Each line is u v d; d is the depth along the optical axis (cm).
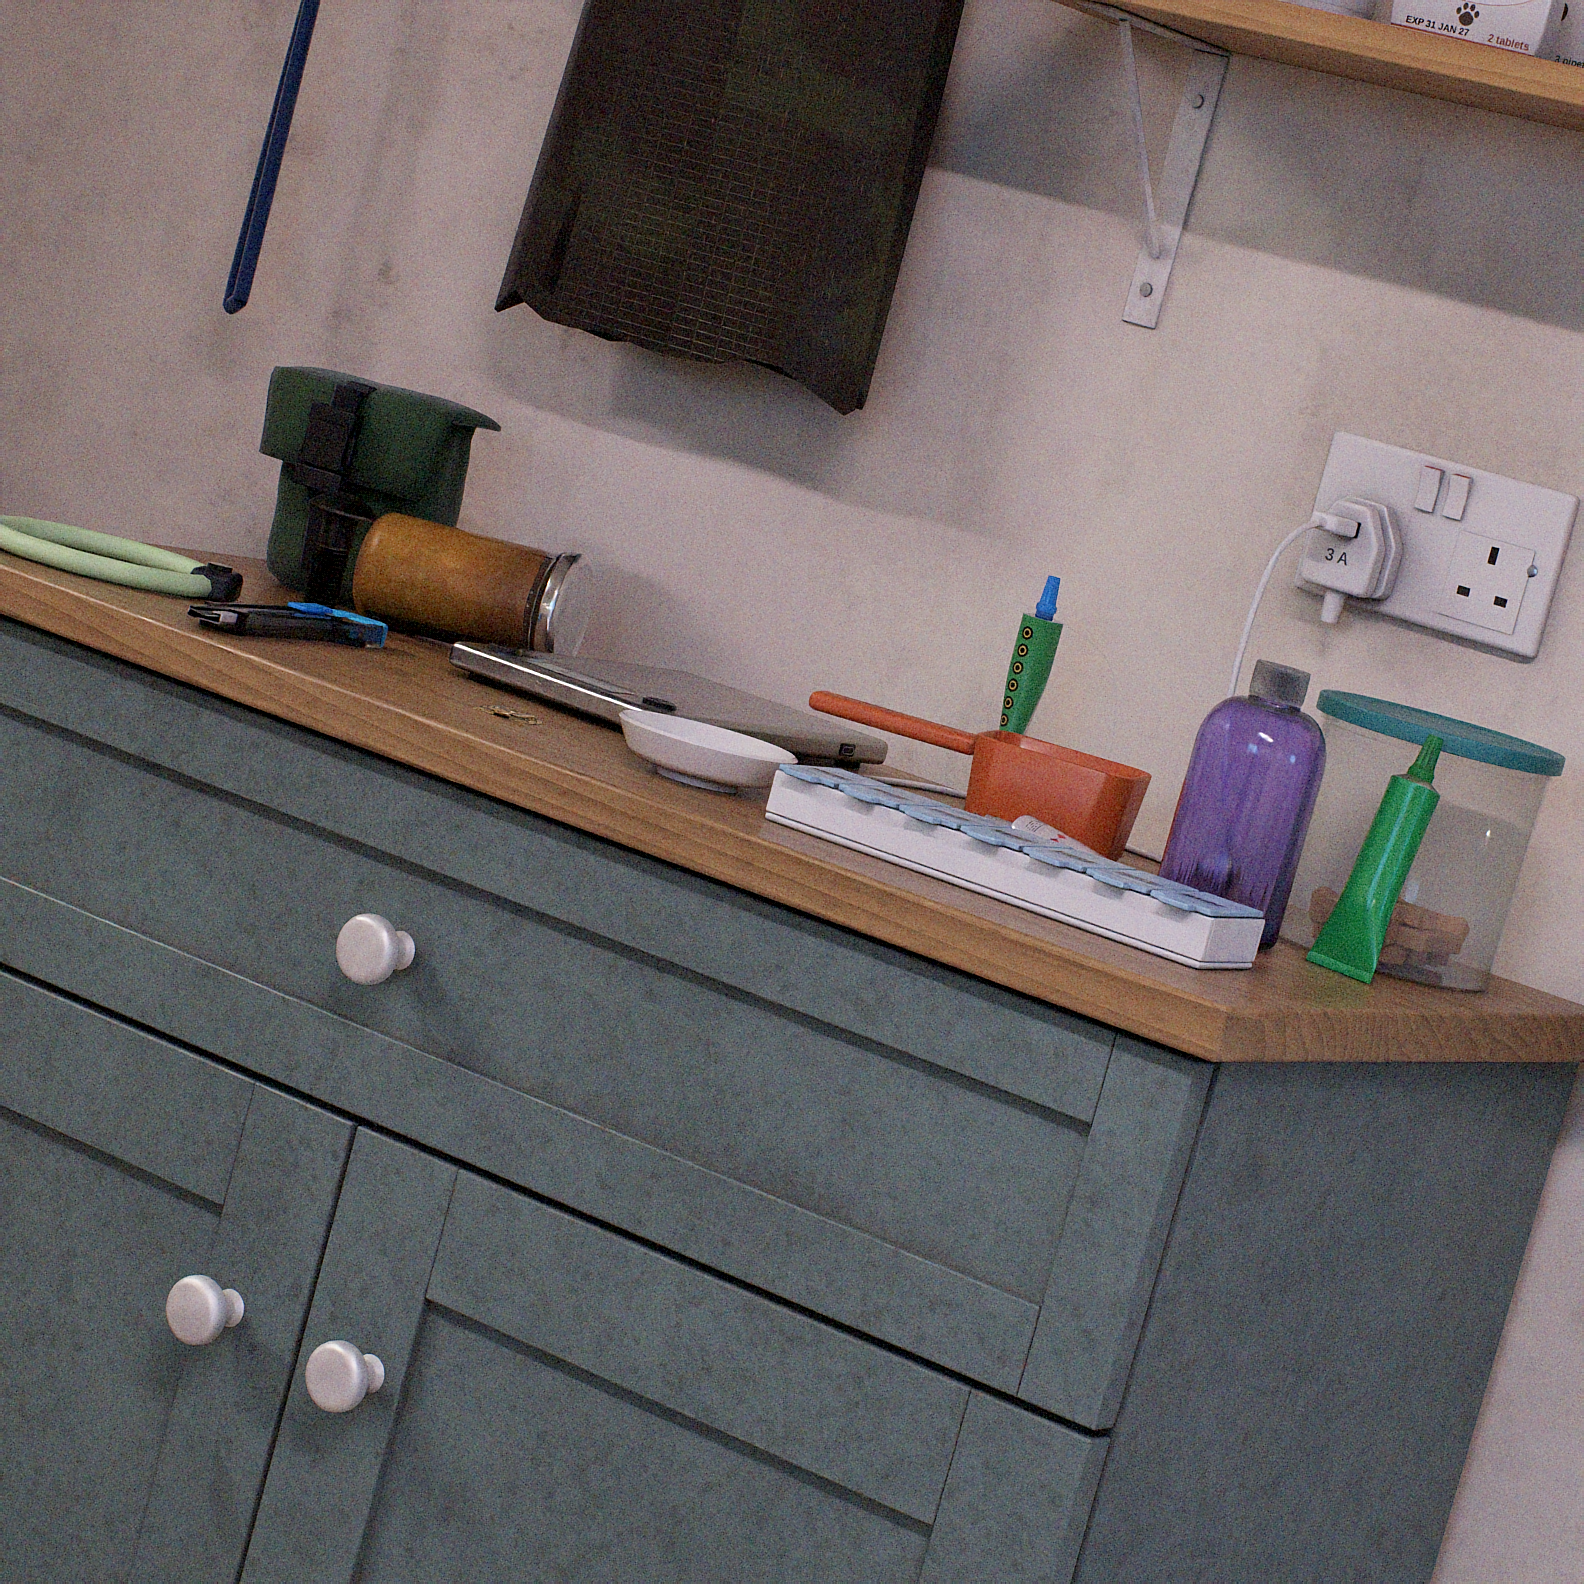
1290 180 243.6
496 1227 215.8
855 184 249.4
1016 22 253.5
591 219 259.1
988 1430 200.6
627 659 264.9
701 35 254.5
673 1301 210.1
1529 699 234.1
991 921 201.1
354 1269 220.3
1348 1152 210.3
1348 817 239.2
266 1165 223.6
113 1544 228.3
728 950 209.7
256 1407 223.0
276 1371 222.5
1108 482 248.4
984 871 208.8
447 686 233.3
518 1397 215.4
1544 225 235.4
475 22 274.1
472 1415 216.8
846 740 243.8
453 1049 218.8
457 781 217.4
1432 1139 217.3
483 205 272.8
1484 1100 220.9
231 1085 225.2
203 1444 224.6
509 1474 215.4
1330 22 224.7
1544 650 233.8
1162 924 204.2
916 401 255.4
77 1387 230.2
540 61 271.2
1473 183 237.7
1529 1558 231.0
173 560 248.9
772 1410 206.8
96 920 230.6
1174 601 245.7
